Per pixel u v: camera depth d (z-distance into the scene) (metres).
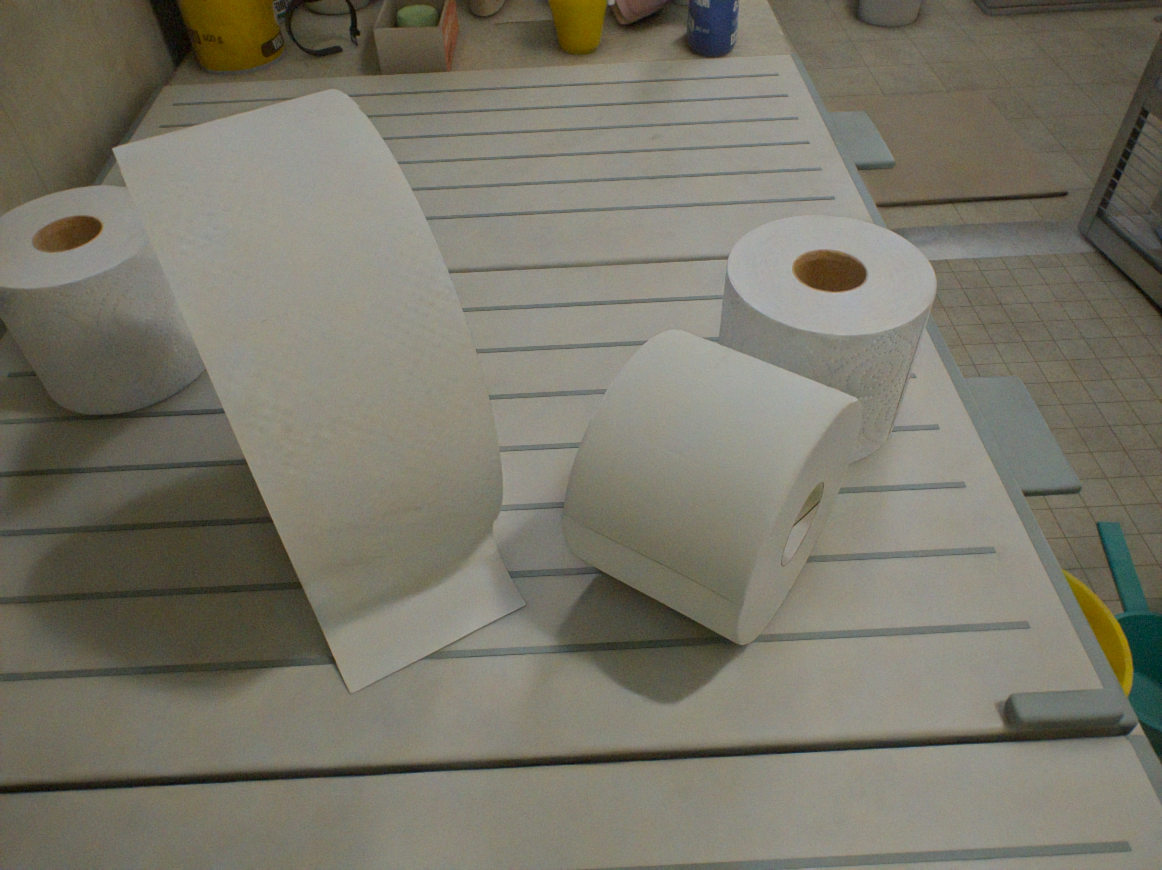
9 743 0.432
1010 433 0.555
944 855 0.381
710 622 0.408
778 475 0.372
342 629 0.458
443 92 0.913
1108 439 1.308
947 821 0.392
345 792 0.410
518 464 0.549
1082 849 0.381
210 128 0.387
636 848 0.388
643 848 0.388
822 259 0.521
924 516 0.510
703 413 0.393
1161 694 1.023
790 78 0.909
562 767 0.415
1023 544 0.494
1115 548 1.051
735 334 0.508
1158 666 1.022
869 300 0.482
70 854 0.394
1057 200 1.758
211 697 0.446
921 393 0.581
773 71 0.922
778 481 0.371
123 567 0.504
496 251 0.710
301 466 0.358
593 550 0.426
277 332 0.344
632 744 0.421
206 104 0.913
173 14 1.029
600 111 0.872
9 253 0.544
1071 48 2.240
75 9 0.818
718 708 0.432
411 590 0.470
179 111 0.904
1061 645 0.450
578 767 0.415
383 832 0.397
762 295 0.488
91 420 0.589
